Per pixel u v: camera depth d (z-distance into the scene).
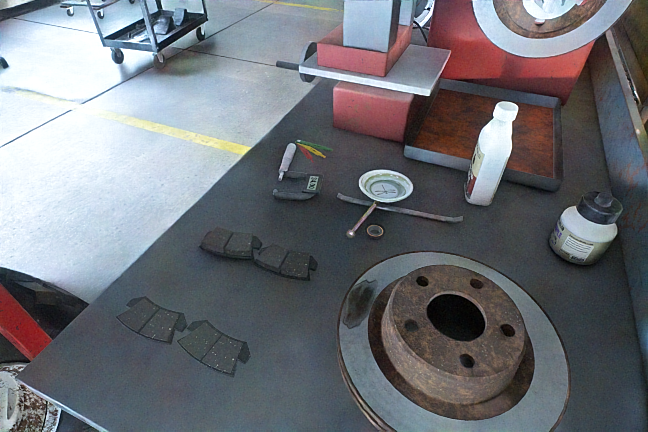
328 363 0.485
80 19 4.215
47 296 0.807
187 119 2.639
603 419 0.438
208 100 2.844
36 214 1.938
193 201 2.016
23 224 1.885
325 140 0.864
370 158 0.813
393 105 0.805
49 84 3.027
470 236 0.648
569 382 0.444
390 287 0.544
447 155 0.771
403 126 0.826
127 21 4.172
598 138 0.876
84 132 2.509
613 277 0.586
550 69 0.934
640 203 0.609
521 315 0.461
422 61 0.903
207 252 0.619
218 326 0.522
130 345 0.501
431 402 0.431
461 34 0.963
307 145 0.841
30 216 1.927
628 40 1.299
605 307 0.547
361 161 0.805
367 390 0.437
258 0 4.797
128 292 0.562
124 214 1.941
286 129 0.897
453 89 1.041
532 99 0.980
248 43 3.705
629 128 0.736
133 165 2.246
